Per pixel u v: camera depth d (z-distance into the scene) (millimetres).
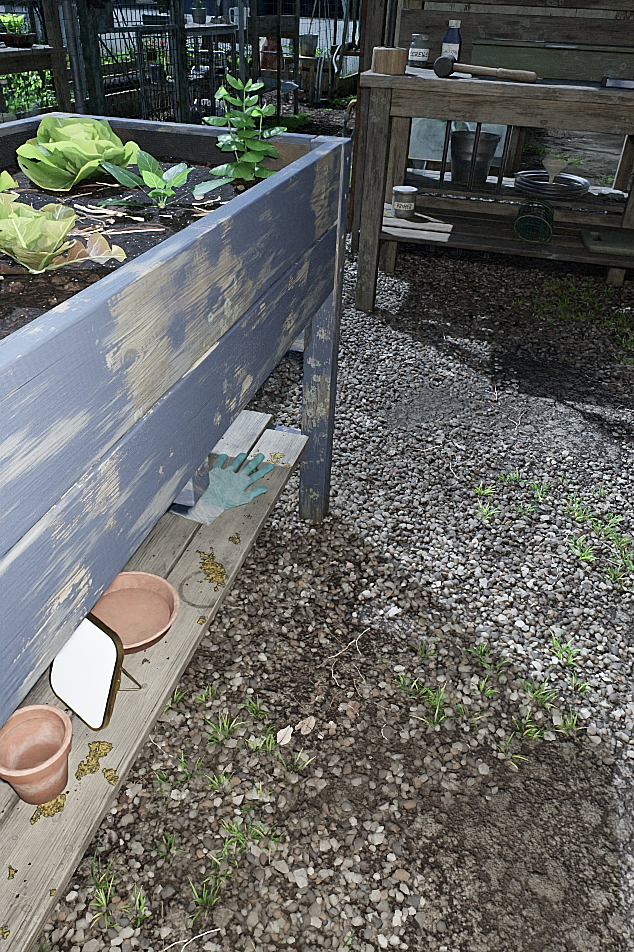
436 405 2103
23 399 459
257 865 972
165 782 1061
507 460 1867
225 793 1056
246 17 5483
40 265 715
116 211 939
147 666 958
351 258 3253
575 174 5130
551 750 1140
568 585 1470
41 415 481
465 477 1794
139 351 602
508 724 1179
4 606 481
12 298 682
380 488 1737
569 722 1178
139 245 824
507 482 1764
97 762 836
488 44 2467
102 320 535
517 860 991
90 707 867
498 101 2220
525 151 5842
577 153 5892
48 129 1065
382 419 2007
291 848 994
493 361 2374
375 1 2746
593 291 2930
